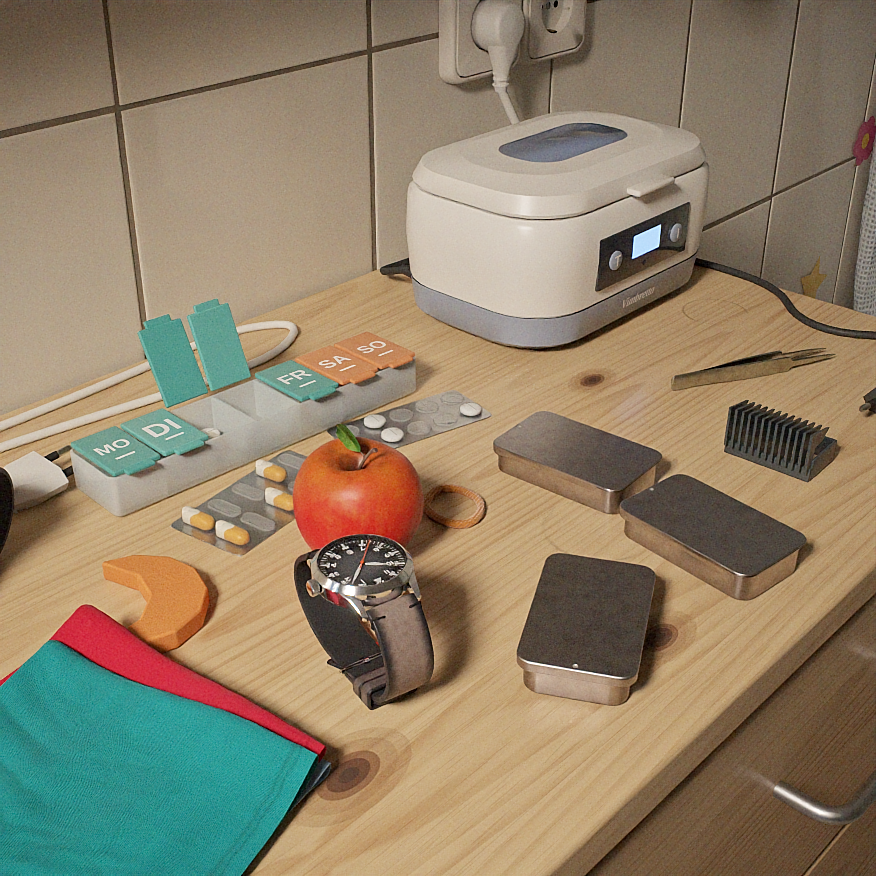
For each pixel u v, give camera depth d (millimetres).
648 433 704
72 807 442
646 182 782
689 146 823
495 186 749
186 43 735
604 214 759
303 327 827
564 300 764
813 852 708
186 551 602
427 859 439
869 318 843
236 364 701
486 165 771
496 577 584
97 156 717
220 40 752
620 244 779
